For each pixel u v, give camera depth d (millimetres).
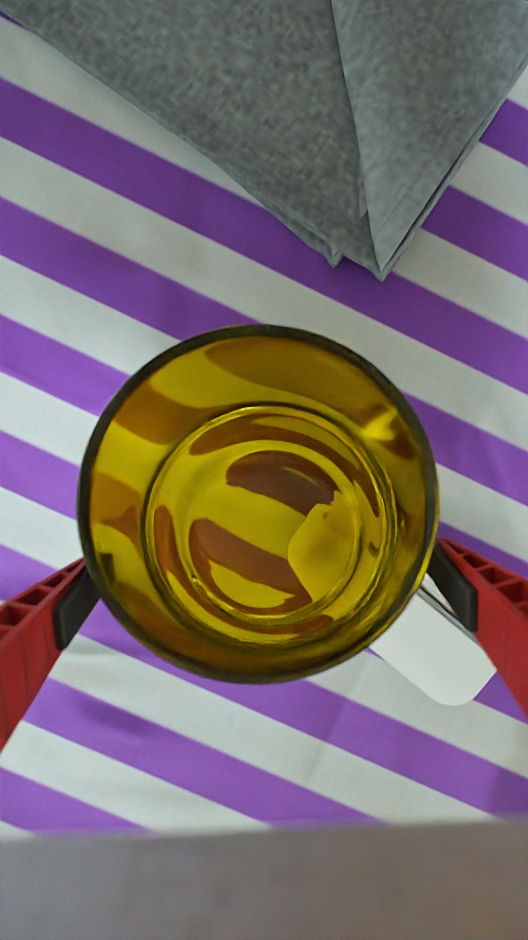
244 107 274
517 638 99
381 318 294
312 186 275
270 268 291
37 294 286
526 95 293
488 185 294
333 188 276
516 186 295
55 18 269
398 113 269
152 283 288
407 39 268
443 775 306
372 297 294
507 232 296
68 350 287
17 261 285
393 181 270
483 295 296
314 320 293
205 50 272
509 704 306
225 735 299
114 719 296
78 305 287
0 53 280
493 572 126
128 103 284
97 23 270
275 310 292
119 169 285
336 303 293
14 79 281
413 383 296
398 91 268
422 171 268
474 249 295
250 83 273
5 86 281
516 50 271
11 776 295
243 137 274
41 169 283
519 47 271
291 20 273
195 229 288
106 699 295
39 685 112
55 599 122
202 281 289
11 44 280
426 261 294
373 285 293
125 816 298
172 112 272
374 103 270
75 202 285
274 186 275
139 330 289
